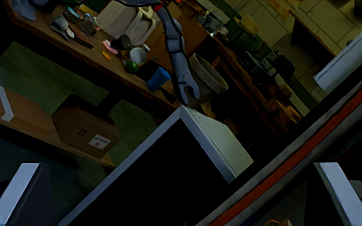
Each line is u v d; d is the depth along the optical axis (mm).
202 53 5680
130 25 2778
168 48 2292
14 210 132
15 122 2751
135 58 2603
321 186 135
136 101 2691
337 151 1576
